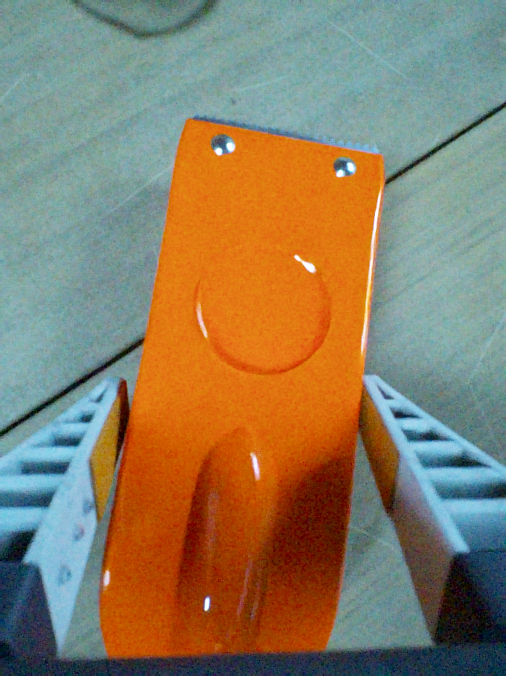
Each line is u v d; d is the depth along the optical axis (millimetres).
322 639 122
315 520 124
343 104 176
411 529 100
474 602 75
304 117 175
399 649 62
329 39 179
